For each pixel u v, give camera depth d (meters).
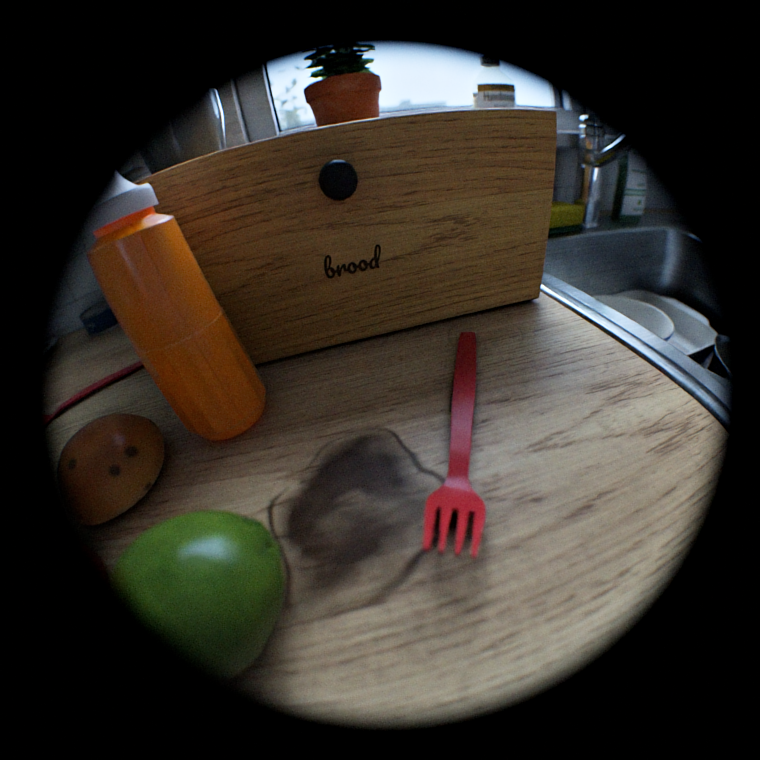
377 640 0.109
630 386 0.192
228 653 0.079
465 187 0.219
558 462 0.159
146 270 0.134
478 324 0.280
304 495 0.166
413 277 0.255
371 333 0.279
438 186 0.215
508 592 0.116
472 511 0.136
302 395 0.236
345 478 0.171
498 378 0.218
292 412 0.222
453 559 0.130
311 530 0.149
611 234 0.460
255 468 0.186
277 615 0.100
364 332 0.277
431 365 0.242
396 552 0.136
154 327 0.148
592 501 0.139
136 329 0.147
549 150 0.211
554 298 0.298
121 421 0.181
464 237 0.243
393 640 0.109
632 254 0.489
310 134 0.178
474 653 0.101
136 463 0.167
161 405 0.254
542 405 0.192
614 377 0.201
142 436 0.180
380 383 0.233
